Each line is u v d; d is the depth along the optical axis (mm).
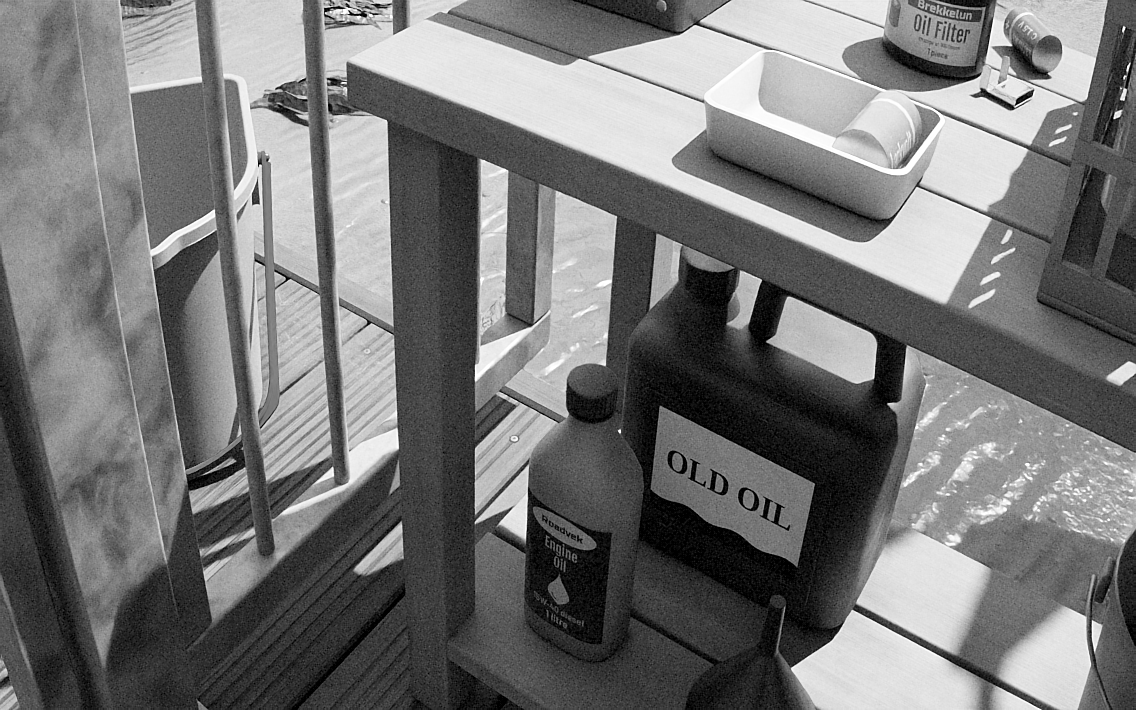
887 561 1018
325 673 1012
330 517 1012
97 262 662
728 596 980
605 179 609
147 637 808
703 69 703
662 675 912
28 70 572
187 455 1170
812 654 935
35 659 735
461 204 741
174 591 851
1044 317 519
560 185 629
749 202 579
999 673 923
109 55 642
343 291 1452
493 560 996
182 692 864
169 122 1287
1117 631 698
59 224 627
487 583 975
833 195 576
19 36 559
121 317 719
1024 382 512
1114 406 489
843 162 561
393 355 1359
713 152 618
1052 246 513
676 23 738
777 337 929
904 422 884
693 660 925
